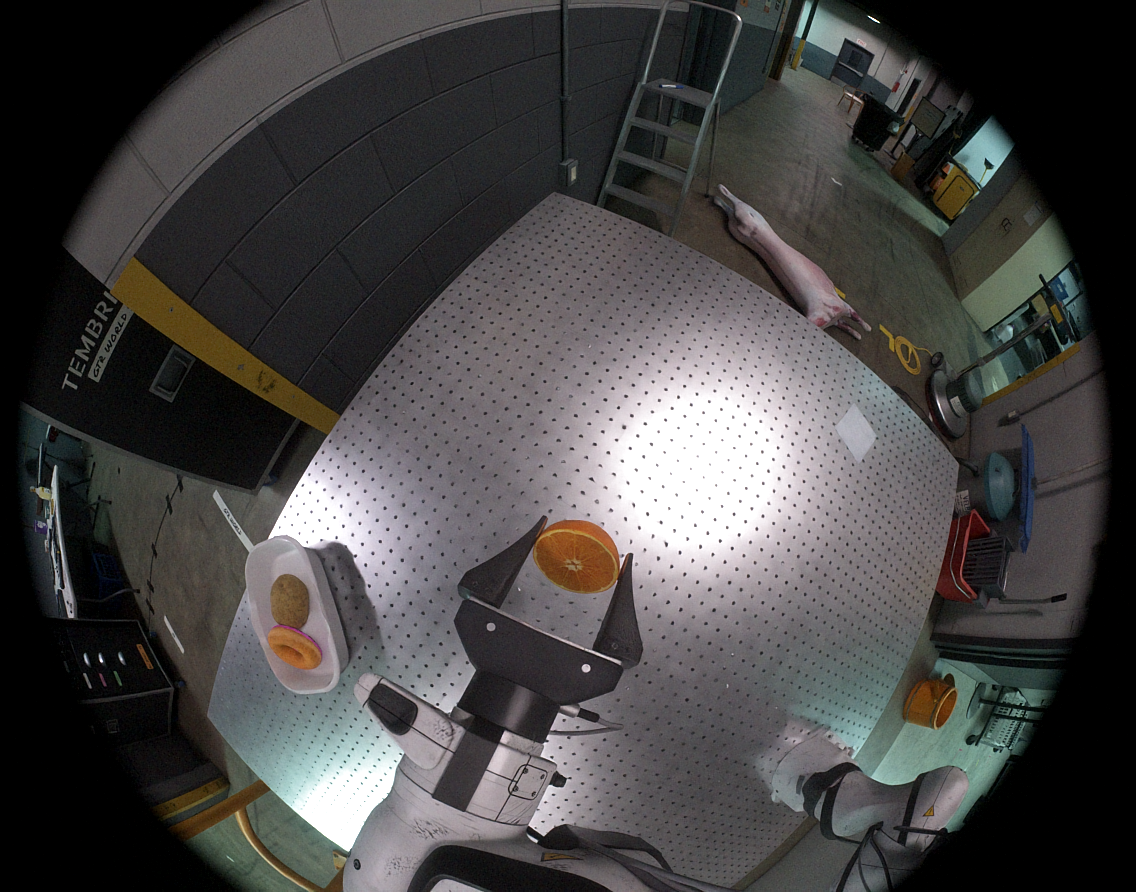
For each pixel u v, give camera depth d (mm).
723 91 1832
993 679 676
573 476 561
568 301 644
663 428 580
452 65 468
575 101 894
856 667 460
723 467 563
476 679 191
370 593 513
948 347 1542
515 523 543
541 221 705
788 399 594
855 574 509
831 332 1508
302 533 535
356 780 410
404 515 546
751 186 1826
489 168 872
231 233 376
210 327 445
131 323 379
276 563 516
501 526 542
